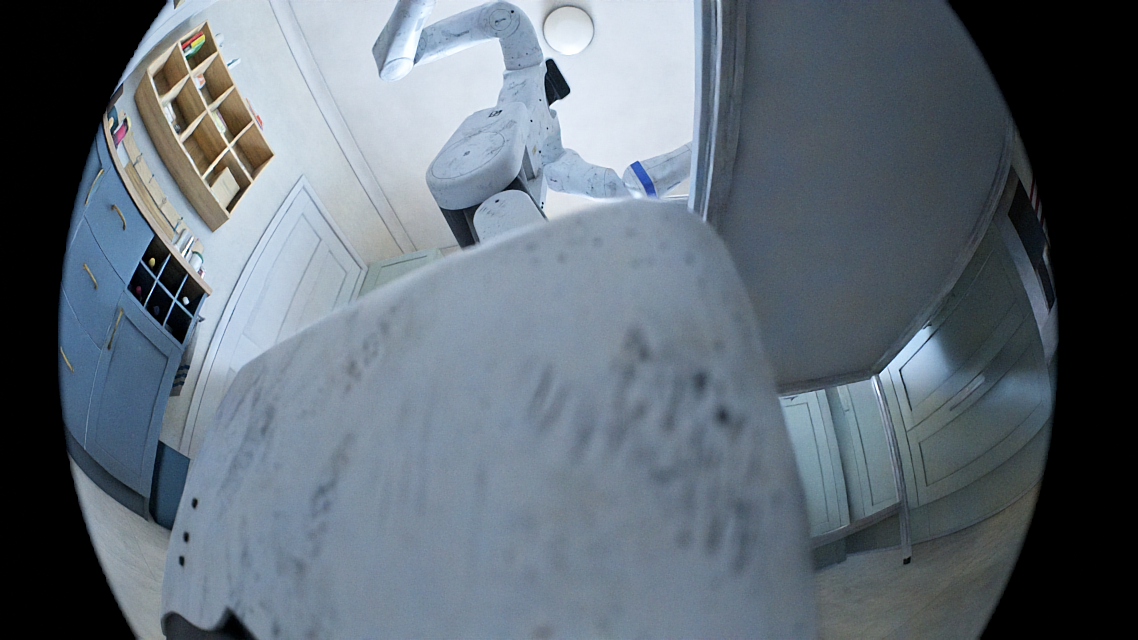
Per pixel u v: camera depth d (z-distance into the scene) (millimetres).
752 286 582
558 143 887
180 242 717
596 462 56
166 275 703
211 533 80
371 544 61
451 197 470
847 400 1256
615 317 71
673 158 776
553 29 1566
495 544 54
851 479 1171
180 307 702
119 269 363
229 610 58
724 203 405
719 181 385
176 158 657
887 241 437
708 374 60
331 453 81
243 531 76
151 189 583
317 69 1567
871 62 202
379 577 56
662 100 2005
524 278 88
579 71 1871
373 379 91
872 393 1061
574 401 64
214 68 689
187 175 756
